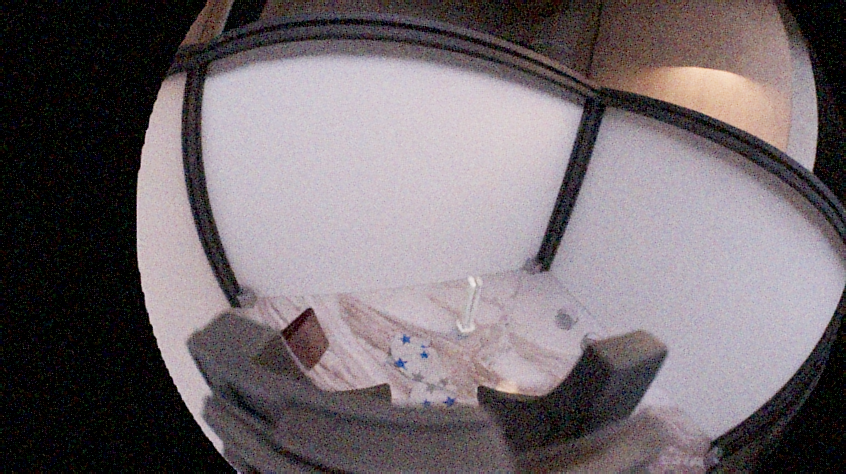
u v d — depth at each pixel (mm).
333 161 328
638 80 539
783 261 165
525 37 1067
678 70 415
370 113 324
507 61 349
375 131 344
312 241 366
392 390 303
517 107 449
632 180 472
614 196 519
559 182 615
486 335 470
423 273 545
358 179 368
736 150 236
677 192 377
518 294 611
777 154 155
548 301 607
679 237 376
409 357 364
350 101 296
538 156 538
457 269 592
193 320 102
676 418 274
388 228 444
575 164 572
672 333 371
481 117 425
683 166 358
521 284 651
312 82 244
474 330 475
